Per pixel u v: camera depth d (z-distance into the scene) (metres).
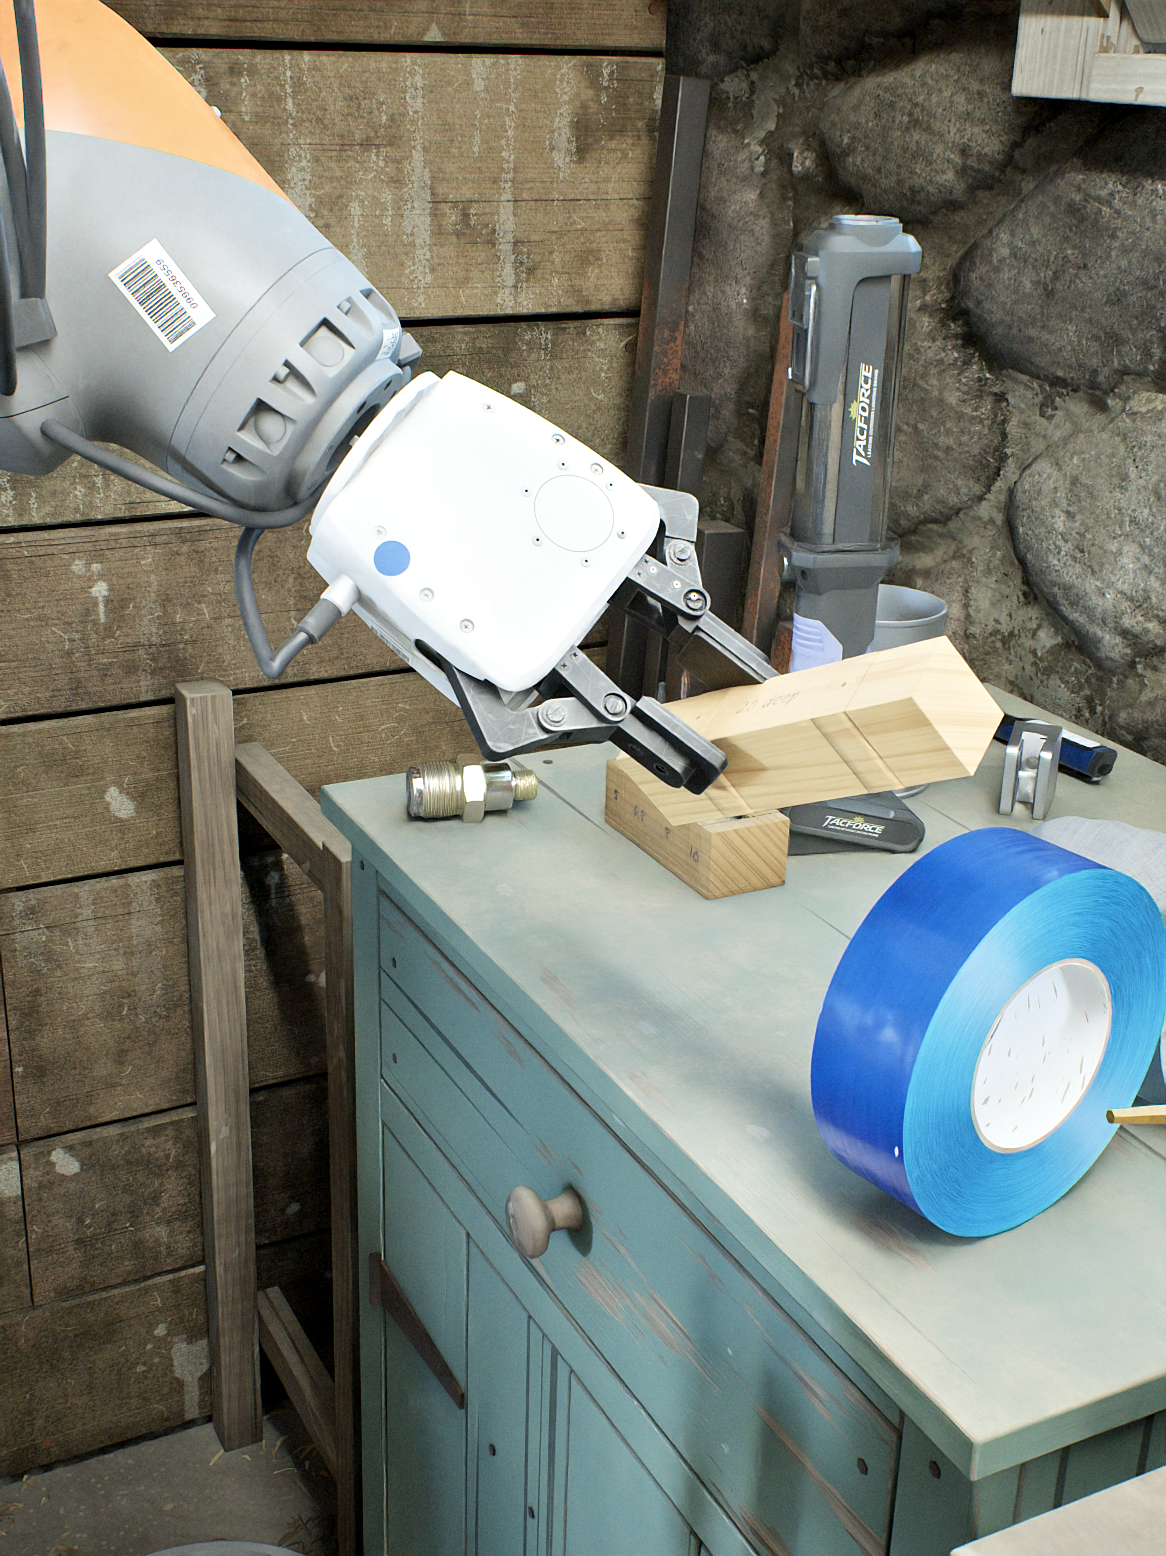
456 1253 1.117
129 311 0.654
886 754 0.654
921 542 1.488
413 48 1.785
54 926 1.684
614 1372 0.939
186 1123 1.815
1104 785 1.204
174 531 1.612
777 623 1.687
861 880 1.058
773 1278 0.778
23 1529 1.807
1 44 0.654
